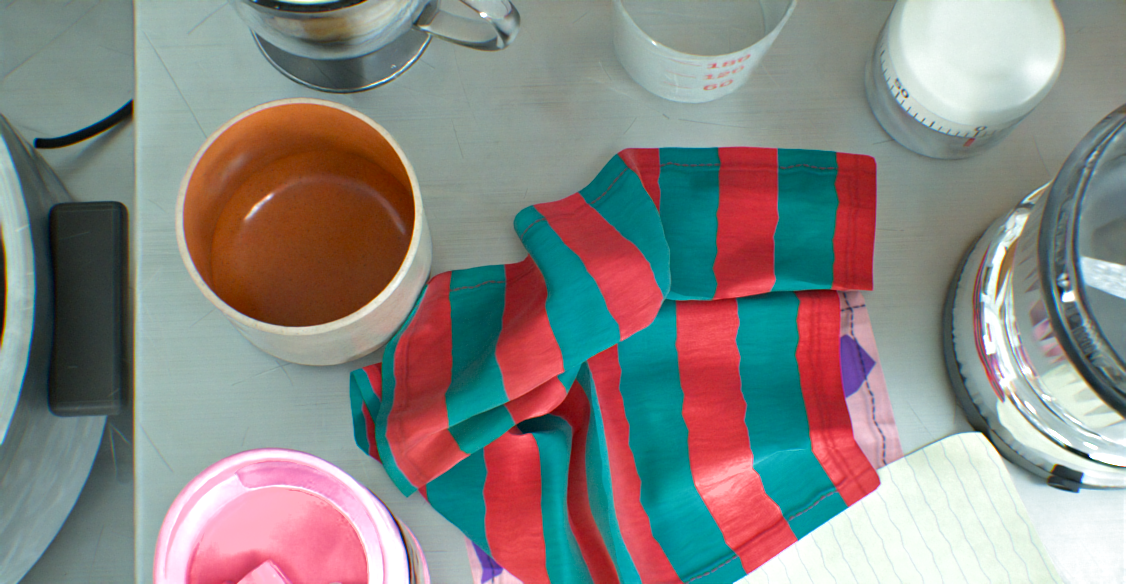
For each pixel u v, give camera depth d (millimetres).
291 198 701
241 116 624
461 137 708
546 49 715
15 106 1055
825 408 681
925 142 694
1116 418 569
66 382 857
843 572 680
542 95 712
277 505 538
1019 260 599
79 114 1055
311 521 537
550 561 660
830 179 704
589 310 662
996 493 687
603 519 659
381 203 701
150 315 692
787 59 718
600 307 664
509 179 705
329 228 699
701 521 681
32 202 847
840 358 695
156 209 699
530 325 660
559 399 669
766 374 691
